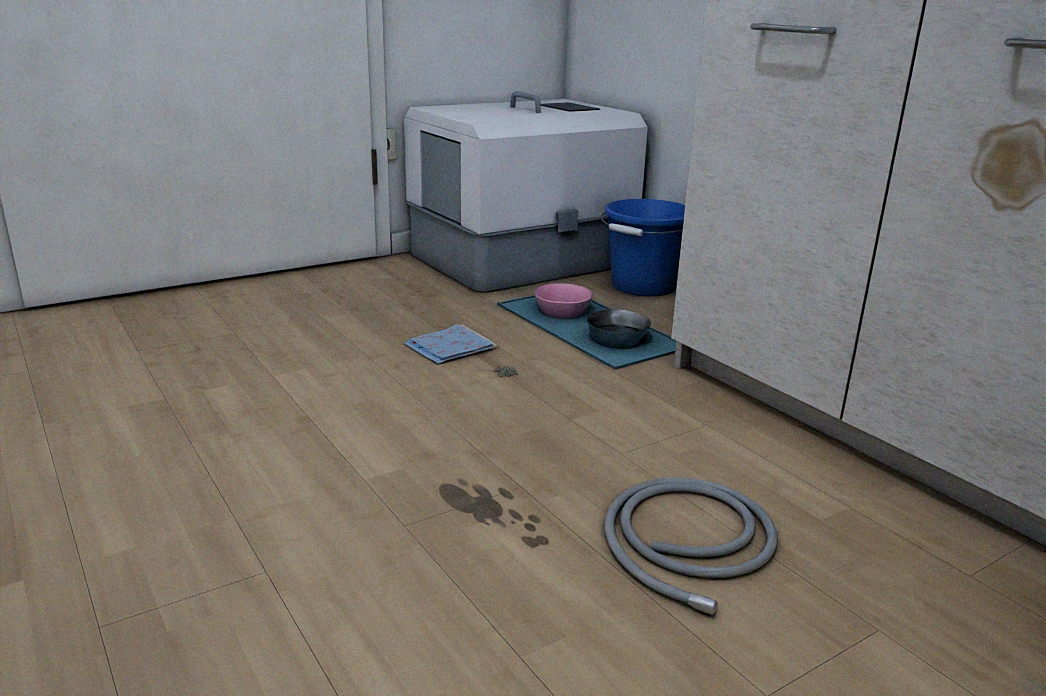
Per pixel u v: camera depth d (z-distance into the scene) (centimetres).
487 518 117.3
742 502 121.6
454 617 98.7
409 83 219.3
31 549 108.2
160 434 136.7
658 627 98.1
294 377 157.9
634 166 217.0
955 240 112.3
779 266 138.1
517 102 230.1
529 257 208.4
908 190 116.5
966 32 105.9
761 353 145.1
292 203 210.0
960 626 99.7
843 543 114.3
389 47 213.0
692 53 202.0
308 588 102.7
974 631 98.9
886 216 120.1
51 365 159.9
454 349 169.9
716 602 99.8
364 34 205.3
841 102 122.6
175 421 140.8
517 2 228.3
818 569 108.9
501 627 97.4
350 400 149.8
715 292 151.5
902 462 131.4
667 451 136.1
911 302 119.5
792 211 133.8
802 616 100.5
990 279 109.4
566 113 211.8
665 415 147.8
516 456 133.3
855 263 125.9
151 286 198.2
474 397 152.3
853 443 138.5
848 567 109.5
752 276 143.4
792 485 127.6
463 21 221.6
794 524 118.1
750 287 144.3
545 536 113.9
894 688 90.4
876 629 98.8
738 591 104.4
